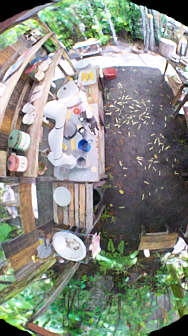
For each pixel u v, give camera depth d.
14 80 0.358
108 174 1.820
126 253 1.606
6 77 0.379
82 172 1.098
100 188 1.850
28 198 0.908
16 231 2.366
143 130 1.675
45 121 1.071
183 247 1.253
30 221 0.893
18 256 0.635
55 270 1.832
